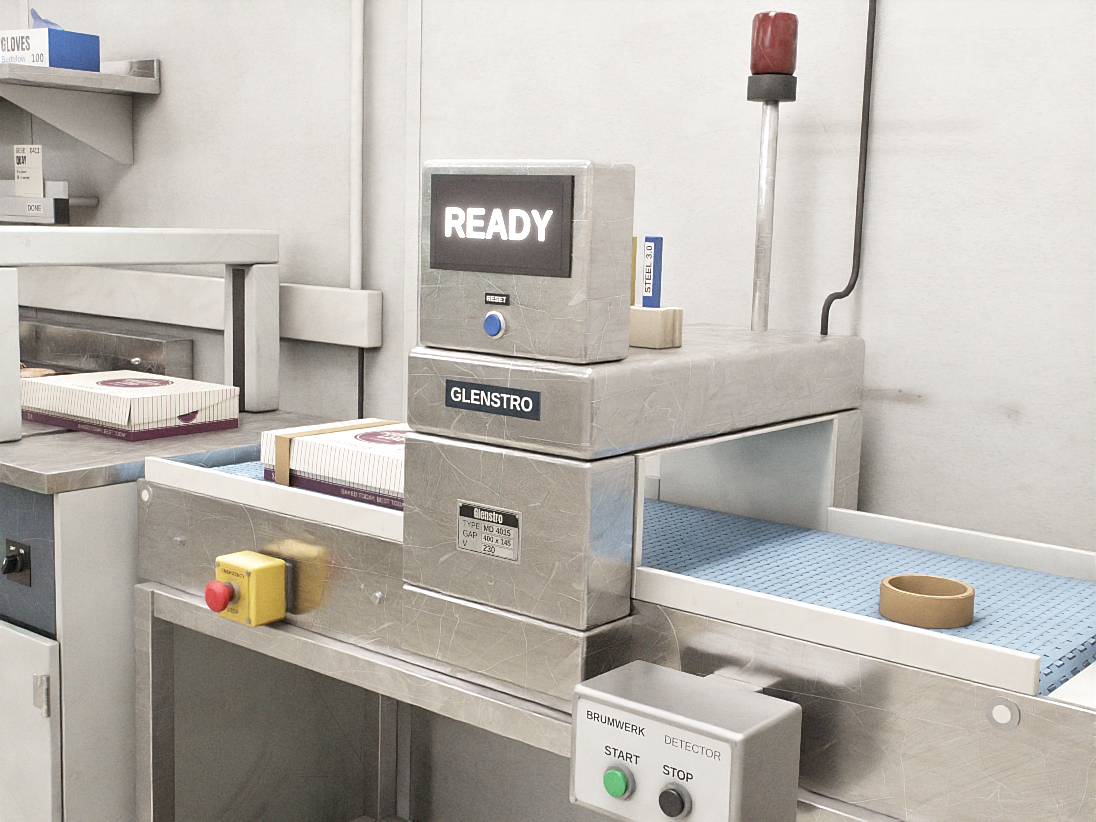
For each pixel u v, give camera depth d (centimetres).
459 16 227.4
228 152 268.1
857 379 178.1
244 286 247.8
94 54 272.3
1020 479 175.2
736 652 135.9
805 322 192.3
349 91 245.4
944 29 176.1
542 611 140.4
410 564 151.9
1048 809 117.5
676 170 203.5
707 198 200.5
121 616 202.2
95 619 198.9
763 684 134.3
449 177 143.2
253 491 181.3
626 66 207.4
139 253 226.8
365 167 244.7
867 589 148.4
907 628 124.4
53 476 190.9
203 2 268.6
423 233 146.7
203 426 227.2
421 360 148.0
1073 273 168.7
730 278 199.3
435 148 233.6
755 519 181.1
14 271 210.2
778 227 193.6
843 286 188.2
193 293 272.8
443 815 247.4
